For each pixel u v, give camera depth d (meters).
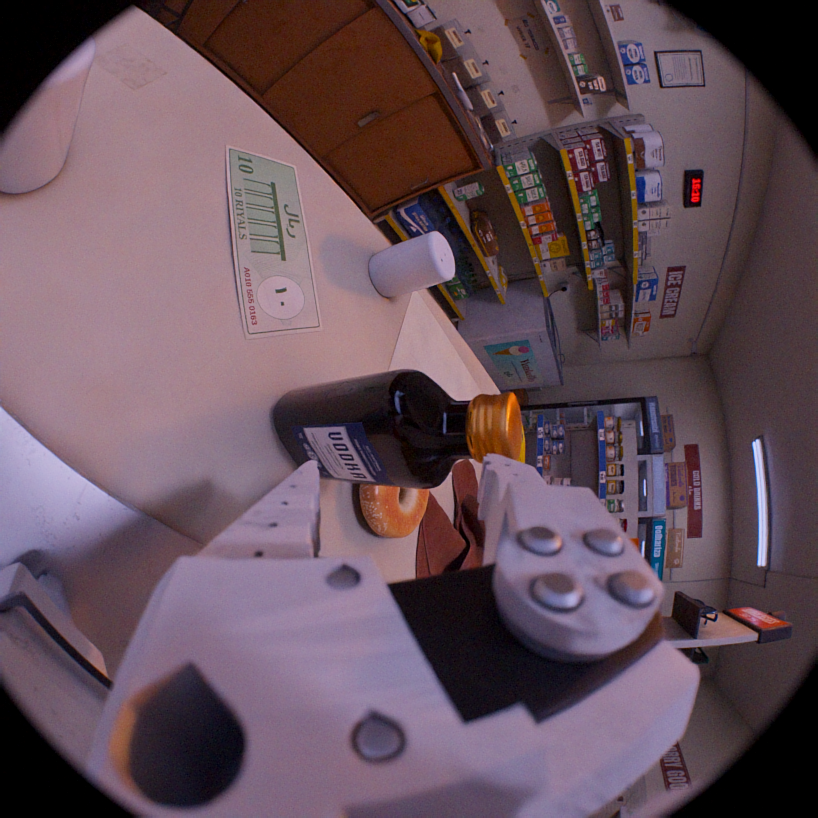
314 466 0.091
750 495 1.723
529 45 0.797
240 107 0.145
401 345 0.315
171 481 0.127
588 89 0.853
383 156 1.263
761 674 0.726
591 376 3.644
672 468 2.380
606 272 1.907
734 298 1.830
